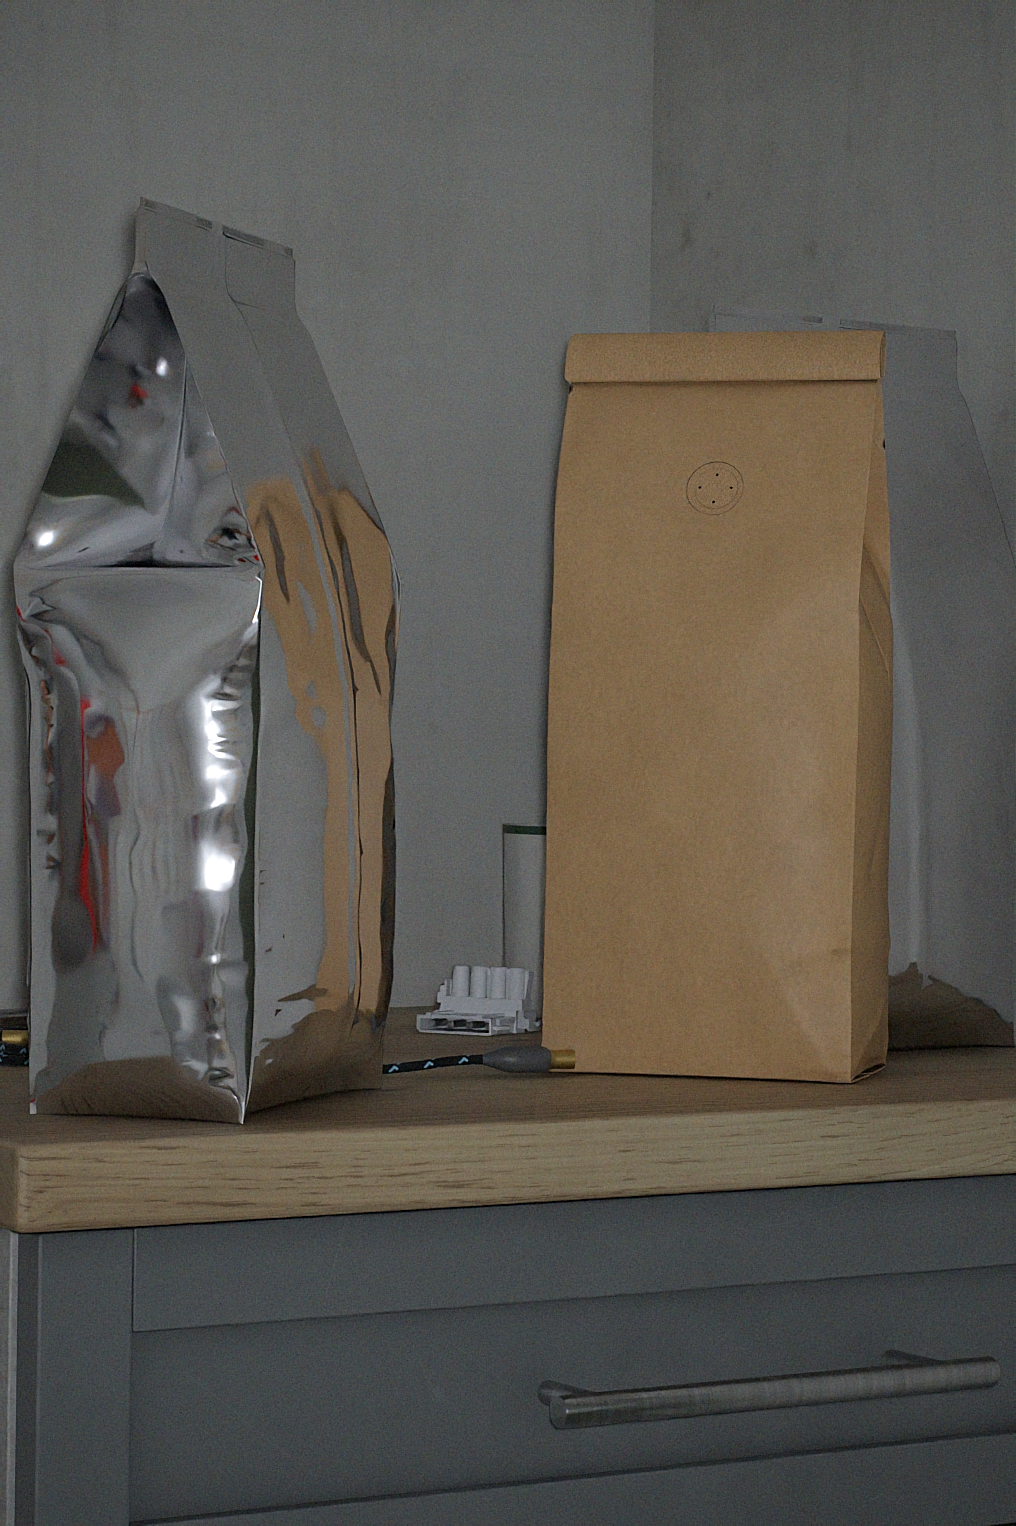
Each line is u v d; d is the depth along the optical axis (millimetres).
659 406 1655
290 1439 1423
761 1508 1525
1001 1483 1588
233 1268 1401
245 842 1406
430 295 2023
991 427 1854
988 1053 1771
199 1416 1403
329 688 1451
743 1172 1484
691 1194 1506
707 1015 1613
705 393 1653
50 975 1425
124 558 1425
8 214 1897
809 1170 1500
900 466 1781
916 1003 1749
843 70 1954
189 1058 1407
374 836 1488
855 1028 1607
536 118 2056
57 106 1910
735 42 2032
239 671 1402
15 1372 1378
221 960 1405
